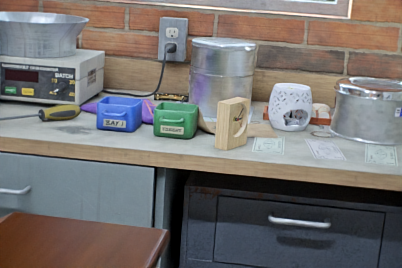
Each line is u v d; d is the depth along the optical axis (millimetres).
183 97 1868
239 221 1506
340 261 1499
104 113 1478
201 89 1703
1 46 1689
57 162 1430
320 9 1979
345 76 1923
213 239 1529
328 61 1919
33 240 787
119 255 762
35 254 751
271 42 1926
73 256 752
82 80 1692
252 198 1496
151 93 1865
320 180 1365
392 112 1556
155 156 1397
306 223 1444
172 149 1412
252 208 1495
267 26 1917
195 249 1540
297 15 1899
